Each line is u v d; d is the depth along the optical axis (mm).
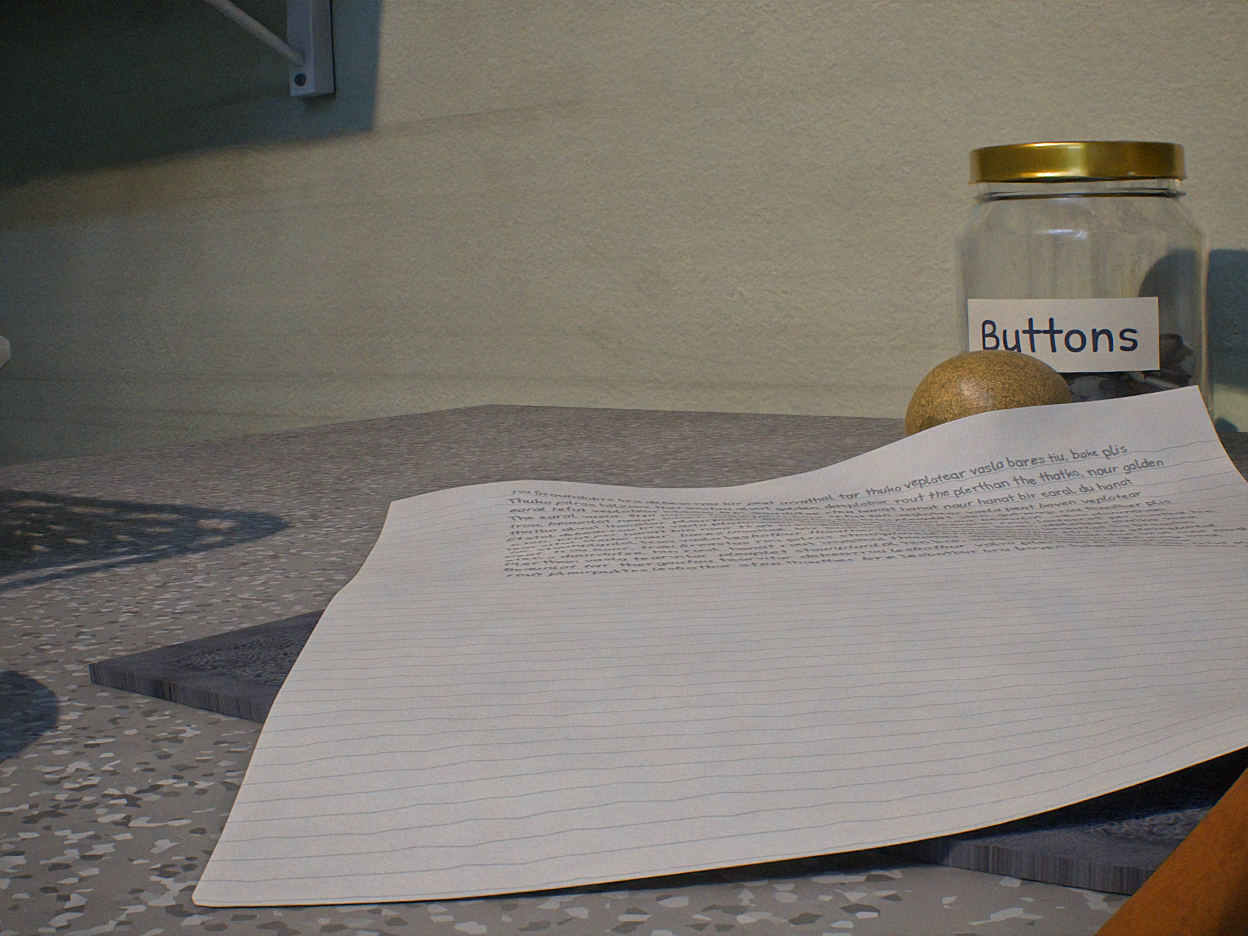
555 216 780
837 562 338
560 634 282
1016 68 620
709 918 164
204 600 340
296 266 904
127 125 986
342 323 888
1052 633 267
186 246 966
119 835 193
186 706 255
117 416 1041
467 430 679
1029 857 169
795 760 205
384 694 245
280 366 927
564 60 760
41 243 1069
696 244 731
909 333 672
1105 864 164
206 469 575
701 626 284
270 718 234
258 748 222
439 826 191
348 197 868
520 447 608
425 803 198
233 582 360
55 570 381
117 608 334
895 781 194
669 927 162
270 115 899
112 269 1019
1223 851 144
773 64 689
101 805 205
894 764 201
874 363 685
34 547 415
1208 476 422
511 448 606
